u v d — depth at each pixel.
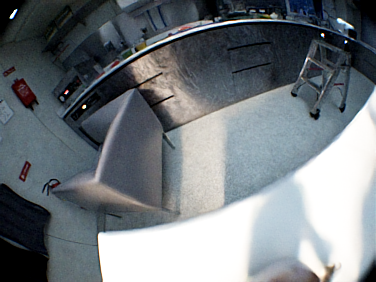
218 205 0.822
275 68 1.096
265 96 1.324
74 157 0.946
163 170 1.162
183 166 1.120
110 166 0.391
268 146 0.955
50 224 0.395
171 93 1.112
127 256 0.065
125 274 0.054
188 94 1.163
